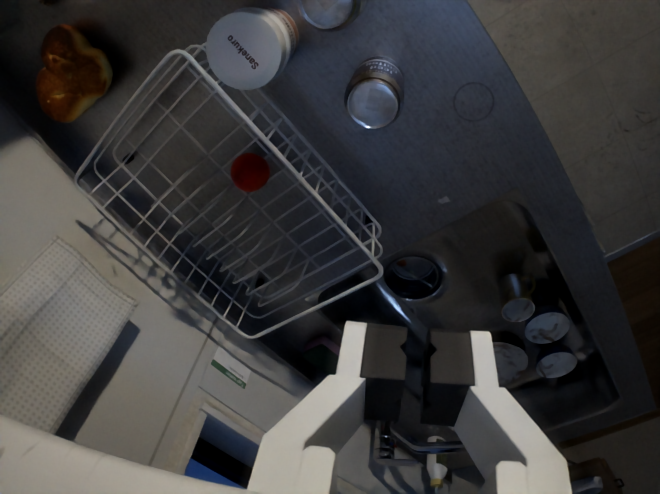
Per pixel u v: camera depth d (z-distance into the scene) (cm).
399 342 9.0
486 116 53.3
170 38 52.6
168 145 63.4
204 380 68.5
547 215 60.7
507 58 121.7
